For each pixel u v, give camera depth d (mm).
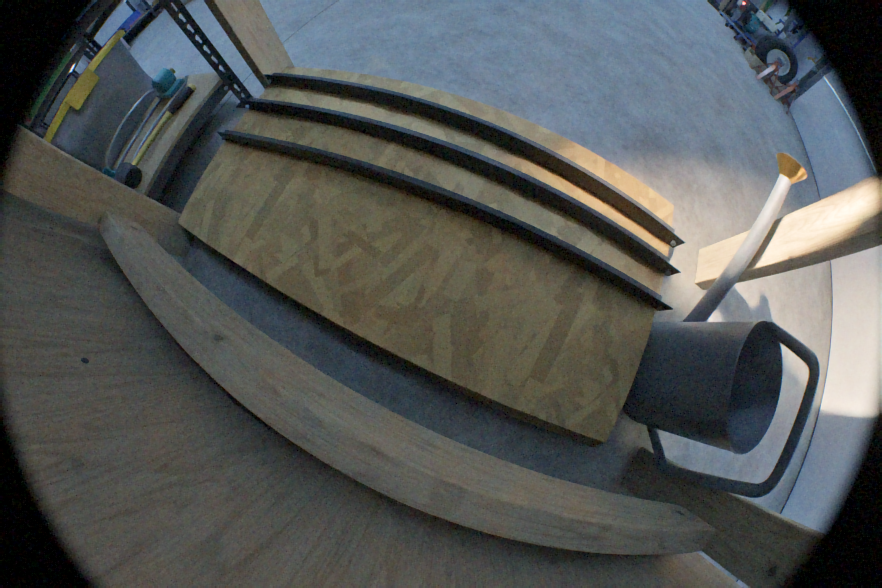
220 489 122
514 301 365
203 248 467
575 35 538
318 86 412
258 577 77
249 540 99
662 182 465
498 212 346
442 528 204
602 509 189
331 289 372
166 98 413
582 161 392
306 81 404
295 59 540
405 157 397
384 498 219
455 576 143
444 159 395
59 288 106
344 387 262
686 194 461
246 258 382
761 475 342
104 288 192
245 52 336
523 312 363
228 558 76
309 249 381
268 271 378
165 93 380
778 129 523
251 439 197
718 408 192
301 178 398
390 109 412
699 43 587
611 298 362
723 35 656
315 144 406
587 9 572
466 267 372
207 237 391
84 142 243
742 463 362
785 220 200
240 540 94
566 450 403
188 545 65
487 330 361
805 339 392
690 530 150
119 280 239
